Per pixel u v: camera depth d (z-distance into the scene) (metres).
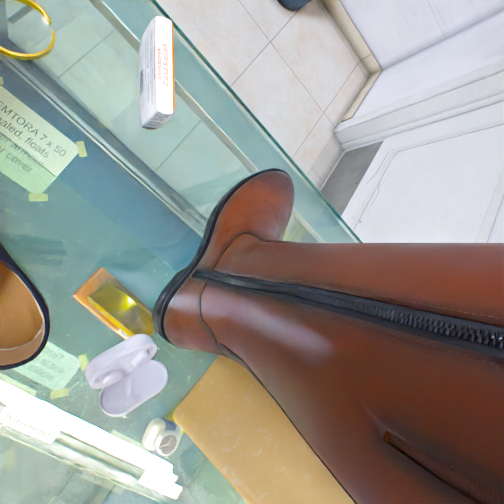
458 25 1.664
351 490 0.147
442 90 1.408
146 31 0.387
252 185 0.449
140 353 0.374
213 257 0.379
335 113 1.939
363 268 0.194
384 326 0.155
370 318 0.164
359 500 0.143
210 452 0.339
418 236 1.148
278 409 0.330
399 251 0.193
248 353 0.247
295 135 1.779
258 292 0.268
